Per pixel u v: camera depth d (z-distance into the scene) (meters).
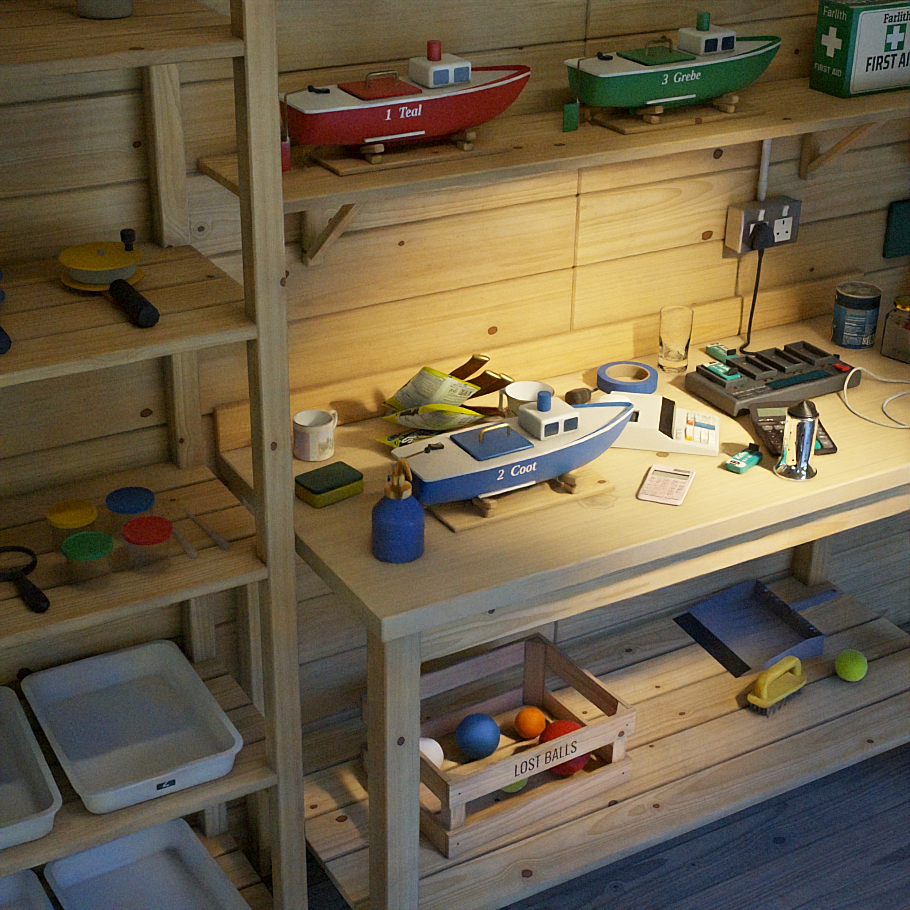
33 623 2.131
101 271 2.177
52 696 2.605
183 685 2.622
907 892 2.985
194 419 2.522
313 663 2.920
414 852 2.420
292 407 2.639
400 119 2.331
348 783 2.839
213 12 2.087
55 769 2.450
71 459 2.491
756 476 2.563
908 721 3.040
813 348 2.943
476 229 2.712
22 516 2.398
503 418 2.727
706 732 2.996
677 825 2.752
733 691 3.119
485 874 2.631
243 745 2.520
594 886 2.984
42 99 2.241
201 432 2.539
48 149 2.270
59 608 2.166
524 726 2.920
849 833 3.134
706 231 2.987
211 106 2.372
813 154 3.016
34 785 2.403
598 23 2.670
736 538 2.534
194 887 2.772
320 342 2.642
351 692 2.996
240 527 2.380
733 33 2.617
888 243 3.235
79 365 1.996
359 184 2.283
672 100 2.597
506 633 2.352
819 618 3.367
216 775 2.427
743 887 2.989
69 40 1.916
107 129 2.303
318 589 2.854
